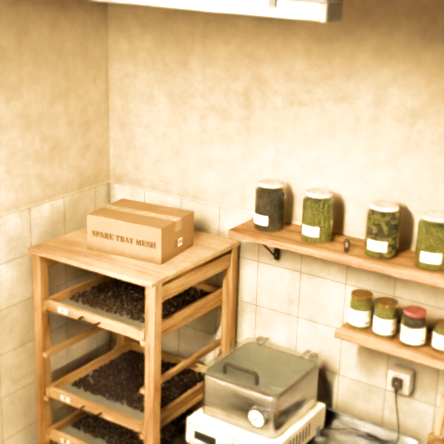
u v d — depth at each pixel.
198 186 3.835
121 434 3.870
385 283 3.450
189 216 3.608
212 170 3.773
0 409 3.831
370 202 3.400
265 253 3.727
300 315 3.708
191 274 3.510
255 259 3.764
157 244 3.447
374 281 3.474
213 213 3.825
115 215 3.556
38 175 3.724
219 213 3.808
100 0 2.689
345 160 3.414
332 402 3.731
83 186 3.970
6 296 3.716
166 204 3.958
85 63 3.824
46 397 3.811
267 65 3.499
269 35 3.461
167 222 3.490
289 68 3.449
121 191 4.087
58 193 3.846
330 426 3.679
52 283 3.933
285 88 3.481
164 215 3.572
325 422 3.707
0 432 3.862
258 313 3.827
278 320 3.778
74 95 3.806
